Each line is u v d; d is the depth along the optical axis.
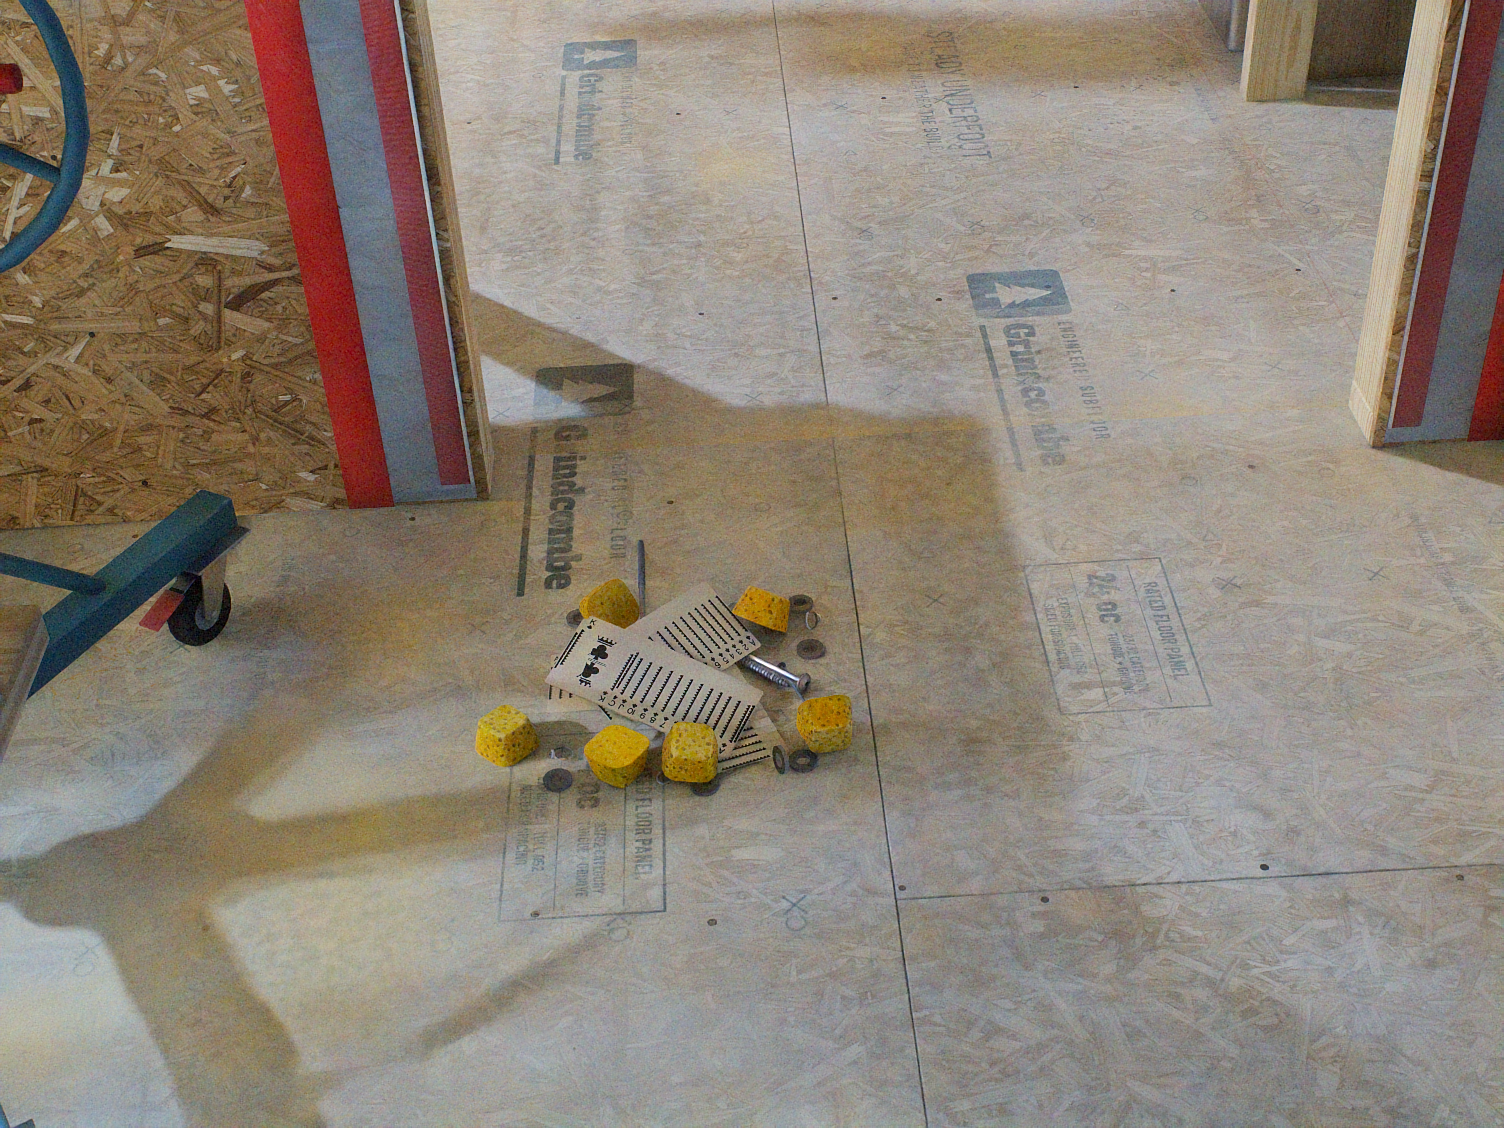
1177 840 1.717
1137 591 2.000
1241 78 2.936
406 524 2.151
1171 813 1.744
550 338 2.460
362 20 1.838
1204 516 2.098
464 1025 1.587
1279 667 1.896
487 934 1.665
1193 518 2.096
